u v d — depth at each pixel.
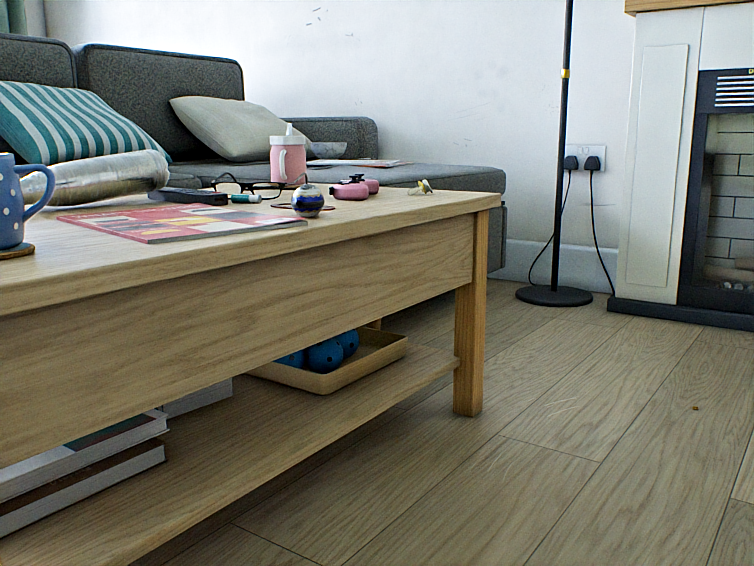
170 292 0.679
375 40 2.641
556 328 1.881
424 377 1.186
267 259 0.789
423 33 2.516
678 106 1.860
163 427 0.911
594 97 2.202
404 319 1.979
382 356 1.221
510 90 2.362
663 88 1.874
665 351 1.682
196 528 0.942
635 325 1.906
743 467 1.104
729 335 1.809
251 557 0.877
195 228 0.777
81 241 0.721
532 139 2.349
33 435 0.578
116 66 2.283
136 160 1.080
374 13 2.621
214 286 0.726
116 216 0.892
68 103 1.968
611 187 2.224
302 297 0.849
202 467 0.872
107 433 0.853
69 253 0.650
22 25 3.620
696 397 1.393
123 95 2.314
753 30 1.732
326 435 0.965
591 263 2.292
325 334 0.898
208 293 0.721
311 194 0.889
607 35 2.145
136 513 0.768
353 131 2.560
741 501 1.003
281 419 1.016
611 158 2.207
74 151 1.810
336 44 2.751
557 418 1.295
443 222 1.126
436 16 2.473
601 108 2.196
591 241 2.295
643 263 1.991
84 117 1.926
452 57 2.466
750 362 1.600
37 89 1.940
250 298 0.774
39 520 0.752
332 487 1.049
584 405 1.355
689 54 1.826
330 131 2.618
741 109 1.783
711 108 1.823
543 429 1.248
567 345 1.733
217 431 0.976
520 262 2.442
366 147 2.575
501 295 2.260
